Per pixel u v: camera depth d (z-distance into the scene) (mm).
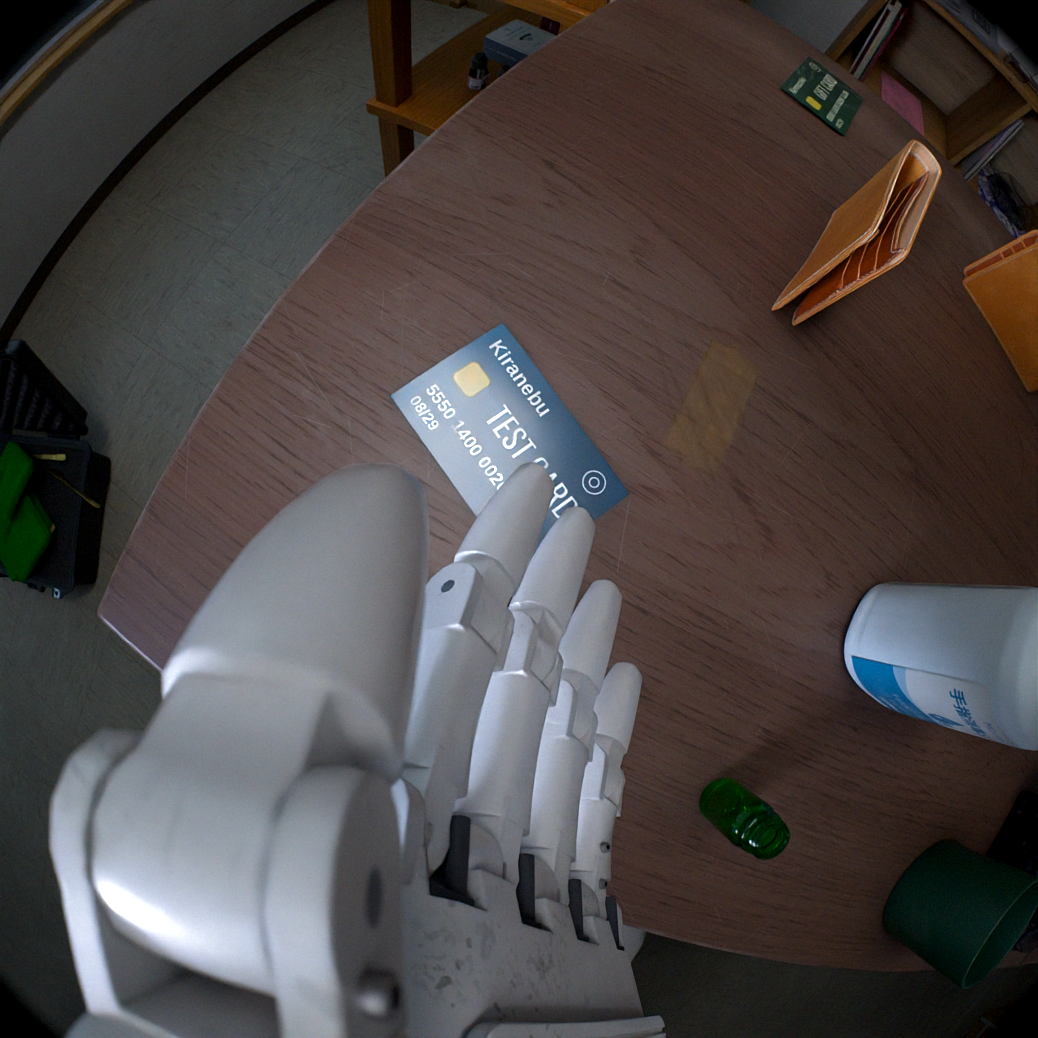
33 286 946
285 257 1083
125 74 723
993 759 250
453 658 88
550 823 99
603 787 121
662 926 215
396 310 213
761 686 225
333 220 1101
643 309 226
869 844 232
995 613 145
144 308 1030
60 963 843
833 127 253
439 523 211
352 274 211
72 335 997
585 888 98
